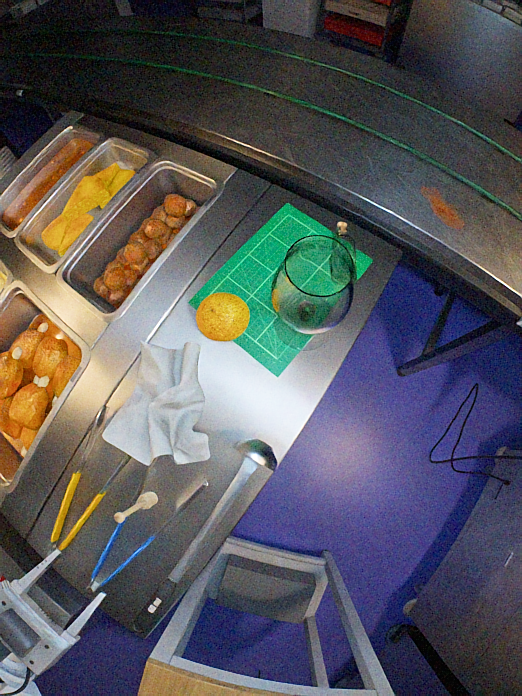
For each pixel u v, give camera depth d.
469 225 0.524
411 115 0.620
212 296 0.453
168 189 0.635
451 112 0.632
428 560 1.064
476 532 0.877
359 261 0.498
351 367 1.346
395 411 1.283
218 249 0.518
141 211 0.607
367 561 1.083
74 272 0.530
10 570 0.339
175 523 0.386
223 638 0.967
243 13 1.852
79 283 0.544
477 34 1.237
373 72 0.679
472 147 0.592
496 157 0.586
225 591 0.857
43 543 0.364
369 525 1.136
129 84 0.685
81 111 0.732
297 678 0.879
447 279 0.553
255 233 0.516
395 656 0.719
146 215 0.626
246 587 0.863
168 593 0.340
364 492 1.182
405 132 0.599
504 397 1.277
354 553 1.099
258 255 0.503
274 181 0.611
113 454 0.416
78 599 0.375
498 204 0.533
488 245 0.511
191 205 0.617
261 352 0.457
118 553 0.367
